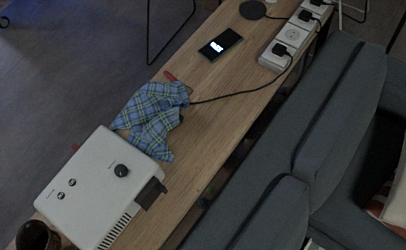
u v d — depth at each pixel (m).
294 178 0.974
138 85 2.142
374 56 1.102
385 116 1.443
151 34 2.324
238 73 1.133
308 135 1.040
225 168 1.497
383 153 1.334
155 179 0.872
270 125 1.086
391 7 2.226
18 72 2.316
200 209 1.427
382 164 1.317
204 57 1.171
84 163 0.906
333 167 0.999
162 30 2.329
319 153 0.972
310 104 1.099
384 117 1.421
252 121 1.060
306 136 1.046
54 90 2.202
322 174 0.981
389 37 2.112
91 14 2.488
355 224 1.217
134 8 2.461
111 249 0.918
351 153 1.110
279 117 1.091
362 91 1.049
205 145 1.030
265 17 1.233
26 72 2.306
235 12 1.259
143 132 1.018
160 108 1.095
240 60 1.156
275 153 1.037
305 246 1.166
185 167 1.005
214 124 1.058
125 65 2.226
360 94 1.044
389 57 1.340
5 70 2.341
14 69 2.334
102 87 2.167
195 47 1.202
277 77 1.081
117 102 2.102
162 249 1.368
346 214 1.240
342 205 1.258
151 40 2.299
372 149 1.345
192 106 1.095
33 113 2.139
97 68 2.242
